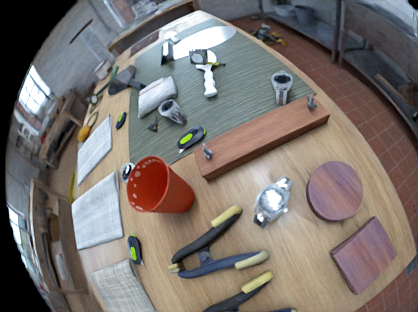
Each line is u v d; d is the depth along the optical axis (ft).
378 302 2.101
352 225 0.723
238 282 0.740
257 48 1.328
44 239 4.508
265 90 1.106
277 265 0.738
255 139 0.888
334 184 0.742
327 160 0.866
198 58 1.226
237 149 0.888
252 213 0.853
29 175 4.789
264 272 0.699
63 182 6.027
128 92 1.562
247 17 7.373
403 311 1.471
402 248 0.579
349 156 0.846
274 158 0.931
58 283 3.742
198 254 0.753
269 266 0.744
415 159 3.055
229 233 0.840
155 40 2.120
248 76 1.191
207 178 0.921
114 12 3.667
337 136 0.900
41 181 5.884
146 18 4.311
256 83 1.147
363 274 0.553
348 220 0.737
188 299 0.738
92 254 0.947
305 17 4.680
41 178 6.699
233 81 1.199
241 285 0.731
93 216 1.048
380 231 0.605
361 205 0.744
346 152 0.857
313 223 0.775
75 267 3.966
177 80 1.367
